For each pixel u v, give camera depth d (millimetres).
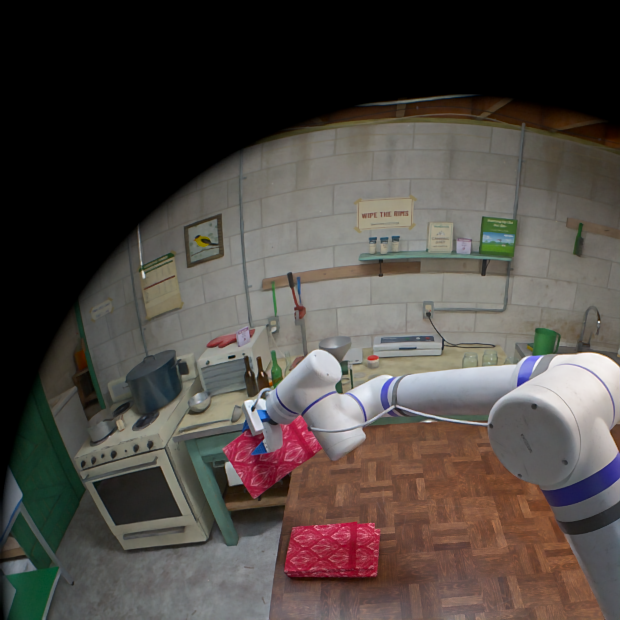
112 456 1631
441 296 2078
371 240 1665
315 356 828
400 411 905
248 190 1275
